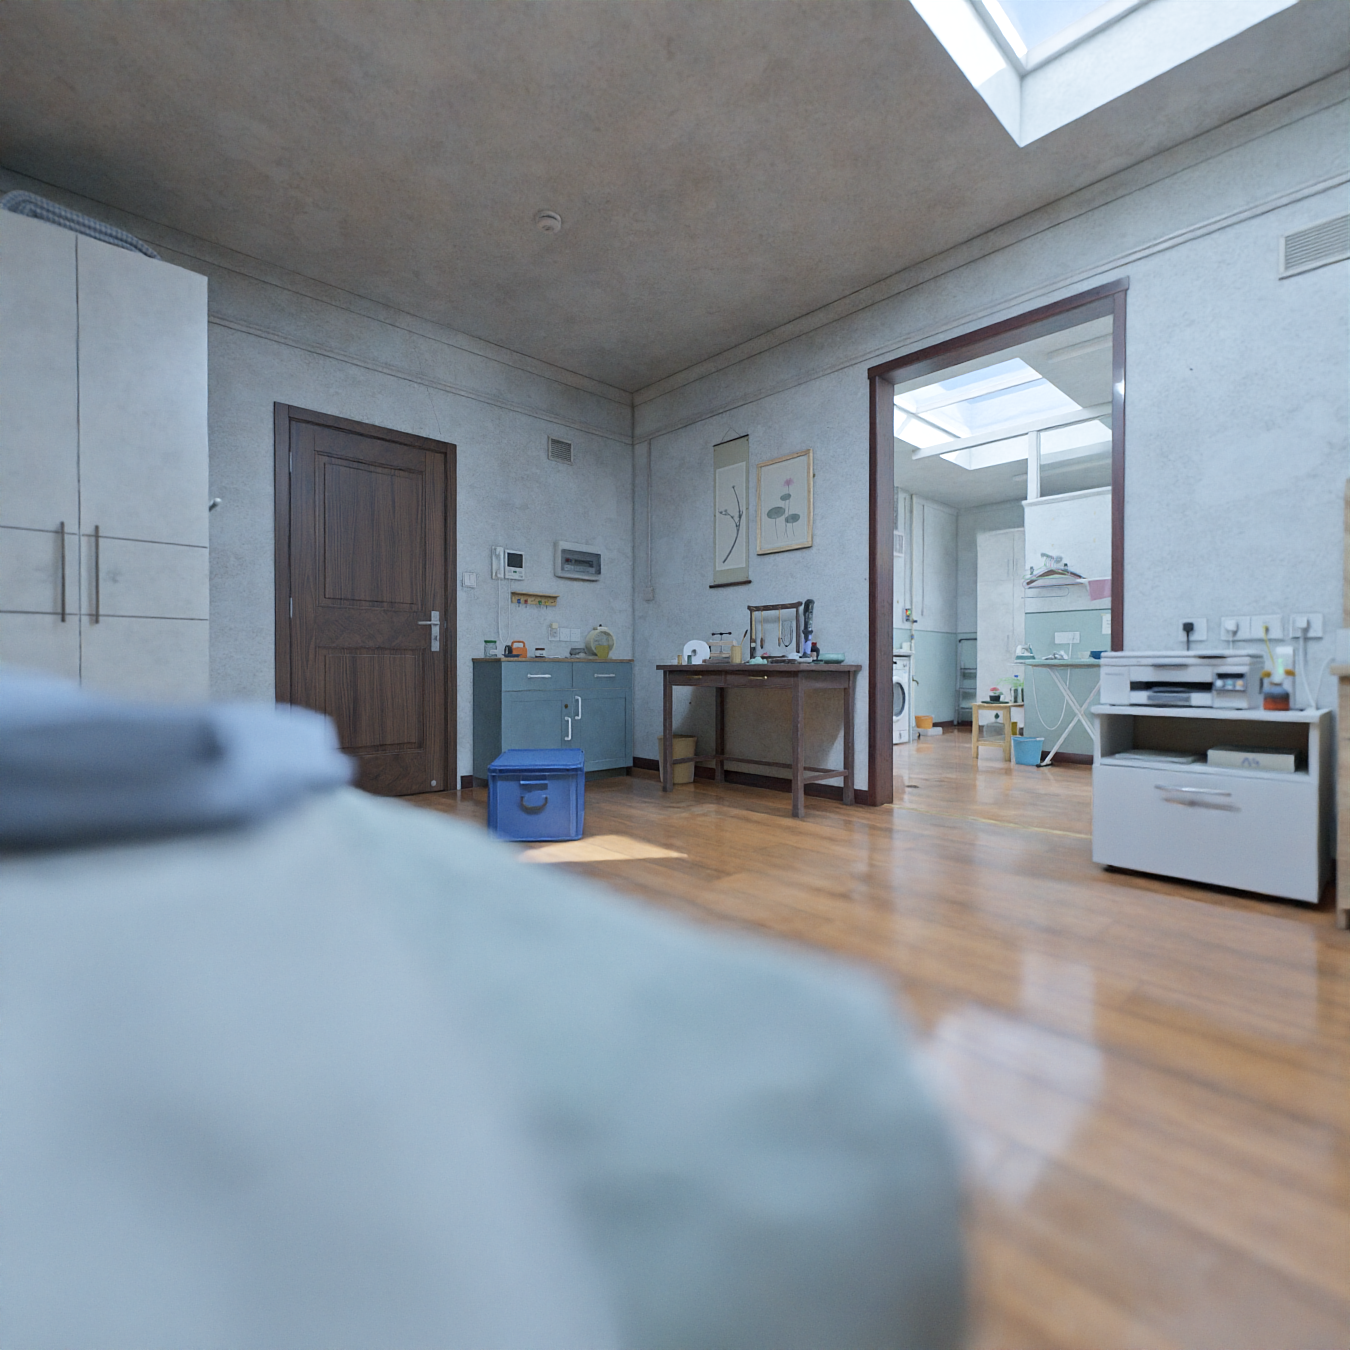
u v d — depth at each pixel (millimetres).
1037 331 3190
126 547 2630
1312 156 2452
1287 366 2498
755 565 4296
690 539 4713
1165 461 2760
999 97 2546
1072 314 3039
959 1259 281
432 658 4099
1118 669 2509
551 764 2942
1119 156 2737
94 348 2566
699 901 2188
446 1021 212
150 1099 154
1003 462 6770
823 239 3252
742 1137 247
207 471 2805
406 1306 137
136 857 330
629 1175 218
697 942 340
